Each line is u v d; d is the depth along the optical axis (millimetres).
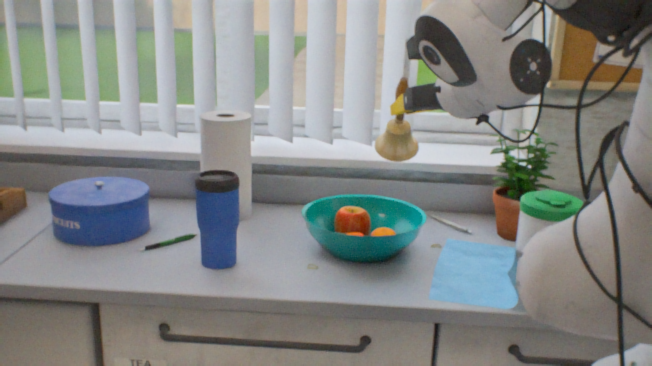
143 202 1455
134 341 1284
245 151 1532
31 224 1517
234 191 1285
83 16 1671
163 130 1760
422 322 1228
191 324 1264
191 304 1227
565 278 655
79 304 1290
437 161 1632
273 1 1652
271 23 1679
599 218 633
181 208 1641
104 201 1405
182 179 1691
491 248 1455
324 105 1667
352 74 1681
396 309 1201
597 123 1591
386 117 1718
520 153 1723
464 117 1024
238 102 1715
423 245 1462
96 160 1710
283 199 1688
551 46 1546
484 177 1650
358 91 1669
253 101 1652
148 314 1264
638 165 573
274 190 1683
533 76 876
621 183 602
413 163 1622
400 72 1644
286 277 1296
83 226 1396
